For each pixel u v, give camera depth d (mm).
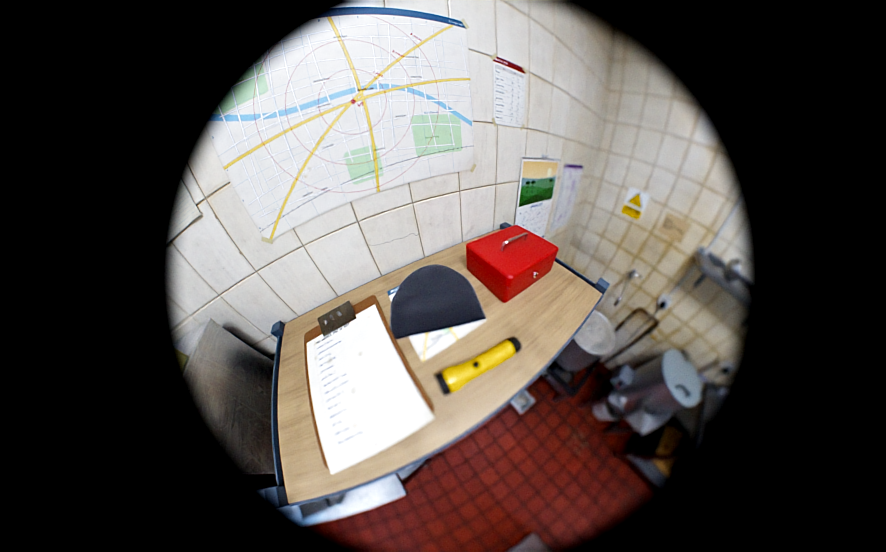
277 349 283
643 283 840
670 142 379
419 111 279
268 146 156
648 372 662
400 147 312
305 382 235
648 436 641
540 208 737
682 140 319
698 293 487
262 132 134
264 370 274
